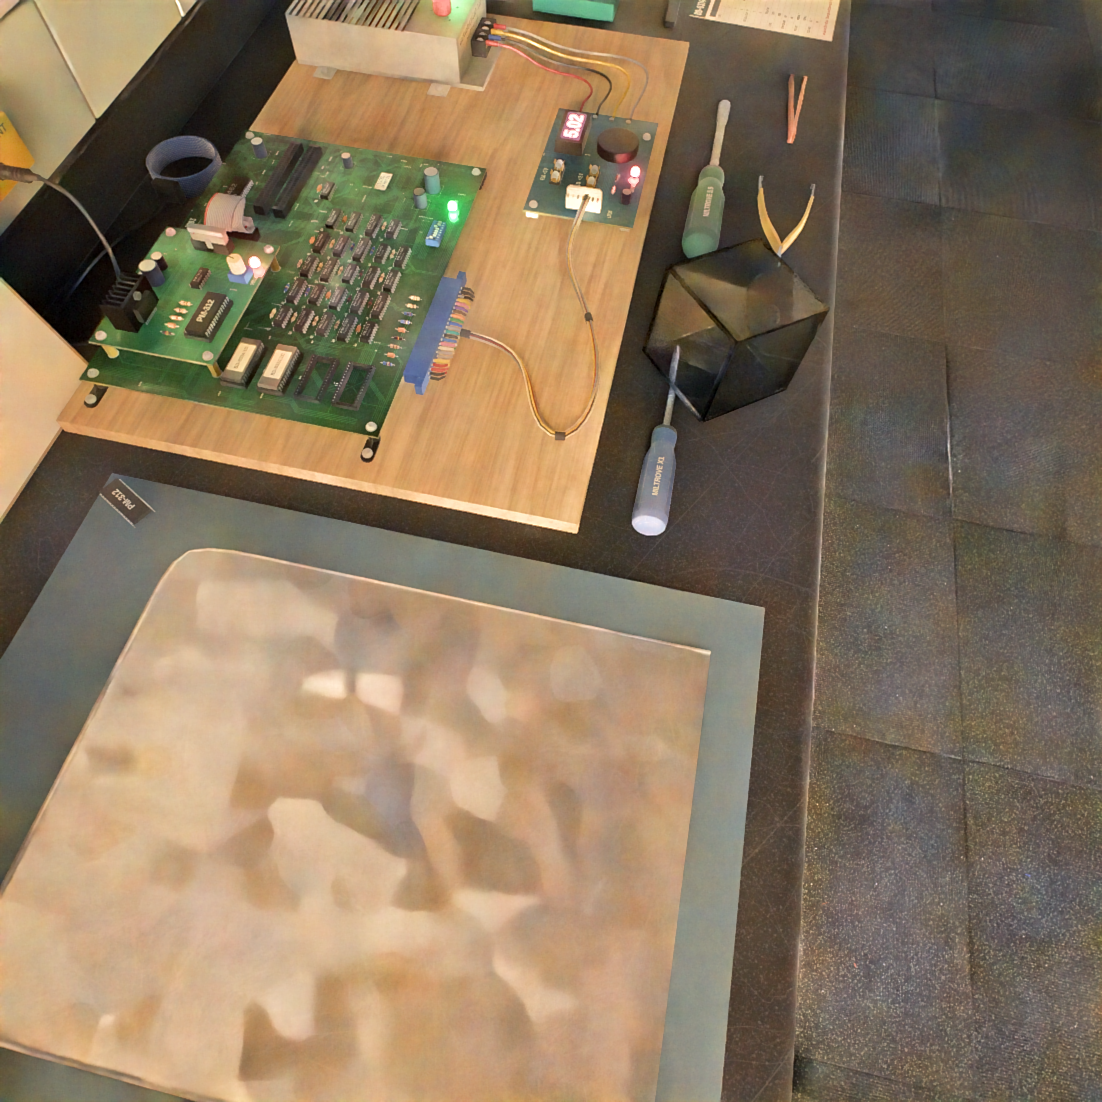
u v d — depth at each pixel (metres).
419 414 0.520
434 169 0.598
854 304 1.857
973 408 1.709
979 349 1.795
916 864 1.249
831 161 0.680
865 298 1.867
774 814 0.411
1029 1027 1.143
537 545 0.487
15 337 0.483
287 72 0.706
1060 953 1.191
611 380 0.542
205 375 0.515
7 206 0.527
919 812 1.289
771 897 0.391
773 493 0.510
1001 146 2.168
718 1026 0.362
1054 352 1.795
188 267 0.539
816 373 0.561
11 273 0.534
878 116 2.224
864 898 1.223
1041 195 2.069
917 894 1.227
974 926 1.207
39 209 0.546
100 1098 0.344
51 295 0.573
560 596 0.468
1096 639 1.447
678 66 0.724
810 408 0.545
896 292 1.879
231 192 0.598
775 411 0.543
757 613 0.465
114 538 0.480
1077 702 1.387
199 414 0.516
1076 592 1.494
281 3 0.784
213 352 0.502
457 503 0.491
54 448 0.514
